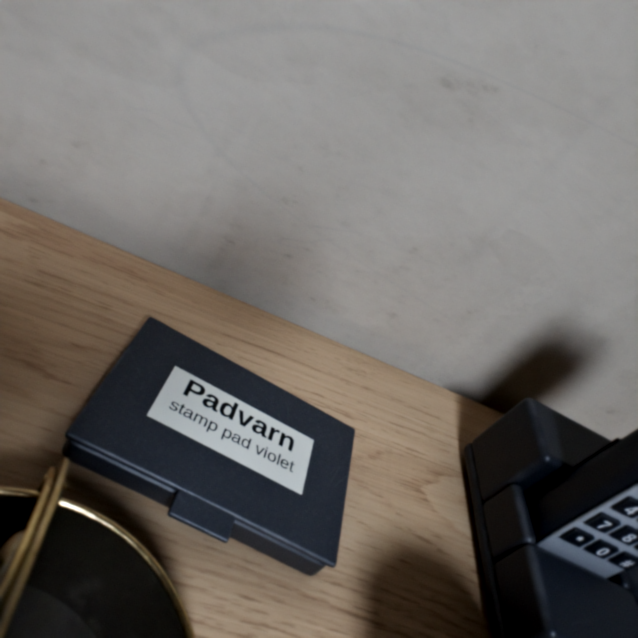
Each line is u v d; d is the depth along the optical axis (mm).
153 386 230
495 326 362
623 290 344
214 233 315
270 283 338
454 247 322
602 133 280
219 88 264
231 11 244
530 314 355
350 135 279
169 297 295
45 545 169
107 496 207
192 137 279
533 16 246
